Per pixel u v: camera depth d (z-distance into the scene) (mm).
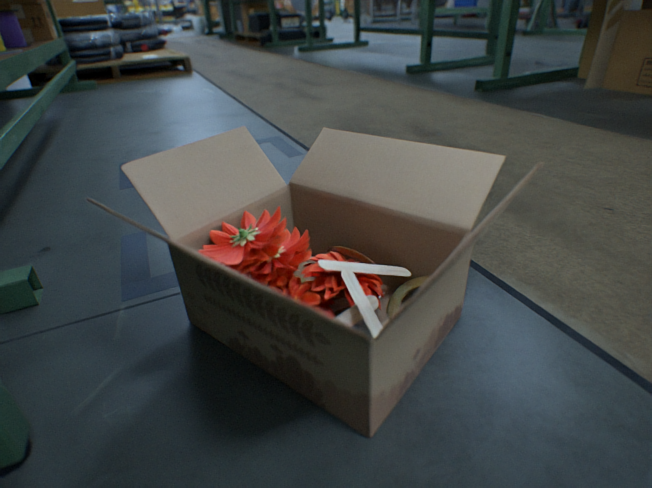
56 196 1048
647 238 712
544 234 742
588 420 425
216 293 500
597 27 1882
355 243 642
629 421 422
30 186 1123
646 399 443
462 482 378
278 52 3982
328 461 403
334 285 527
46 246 819
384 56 3229
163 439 433
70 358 544
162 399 478
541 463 389
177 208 555
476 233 301
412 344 442
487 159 548
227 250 533
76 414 467
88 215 936
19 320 620
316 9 10473
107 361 536
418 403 454
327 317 289
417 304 418
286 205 689
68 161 1301
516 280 629
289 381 478
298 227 713
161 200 547
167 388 492
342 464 399
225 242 559
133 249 788
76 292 675
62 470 410
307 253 551
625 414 429
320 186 646
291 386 480
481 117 1465
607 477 375
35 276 674
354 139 668
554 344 518
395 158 613
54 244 824
